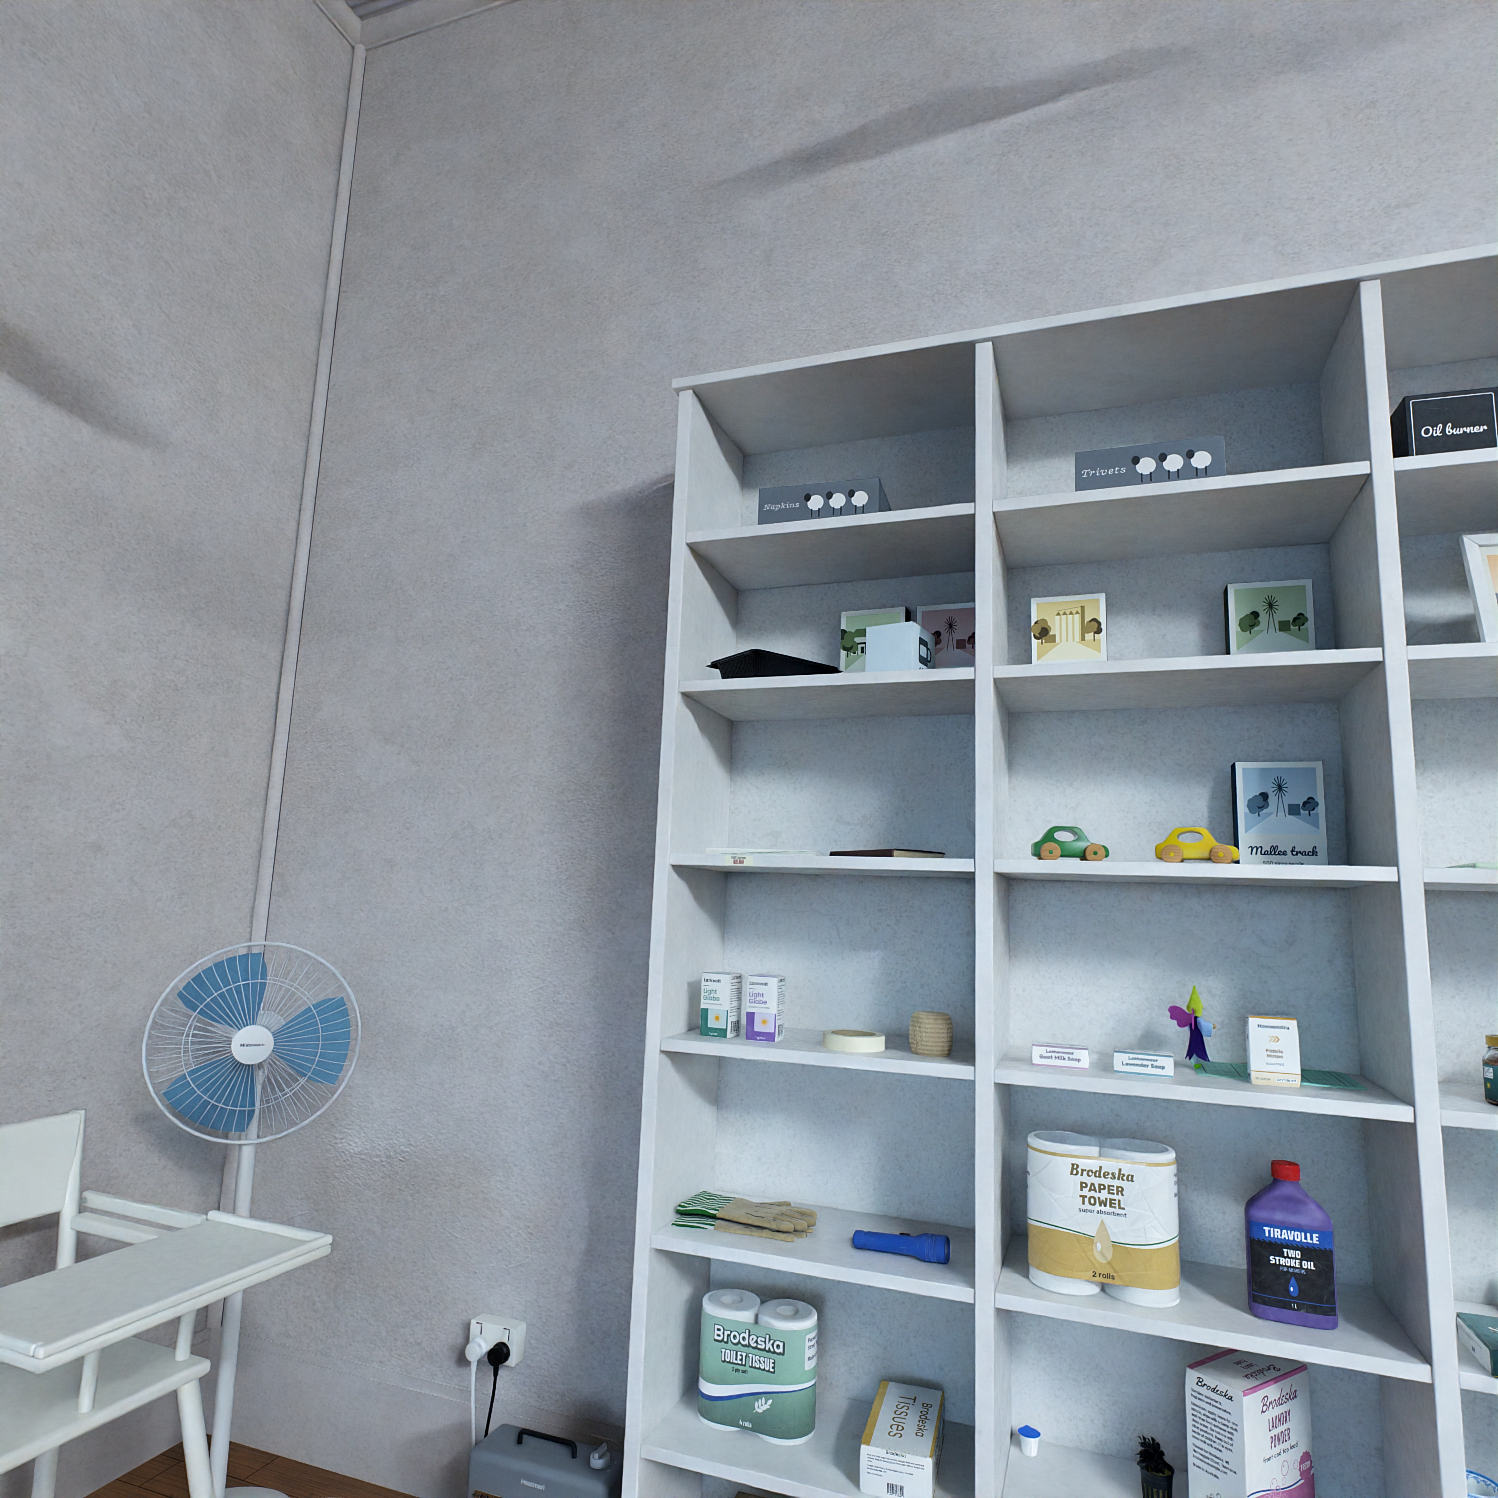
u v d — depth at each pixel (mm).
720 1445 1669
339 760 2539
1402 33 1914
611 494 2380
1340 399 1694
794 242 2316
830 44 2372
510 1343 2067
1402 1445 1454
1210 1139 1710
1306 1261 1436
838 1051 1688
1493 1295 1541
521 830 2314
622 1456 1829
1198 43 2053
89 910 2121
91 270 2152
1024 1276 1586
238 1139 2441
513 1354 2061
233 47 2523
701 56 2503
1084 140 2106
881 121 2288
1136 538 1813
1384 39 1923
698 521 1987
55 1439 1291
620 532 2353
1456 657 1438
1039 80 2165
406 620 2537
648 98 2540
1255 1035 1519
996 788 1695
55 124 2083
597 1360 2041
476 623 2458
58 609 2070
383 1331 2225
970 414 2029
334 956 2443
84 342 2134
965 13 2257
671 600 1906
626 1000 2150
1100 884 1839
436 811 2407
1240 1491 1427
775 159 2373
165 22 2337
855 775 2038
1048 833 1649
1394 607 1473
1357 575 1608
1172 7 2086
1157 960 1785
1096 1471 1633
